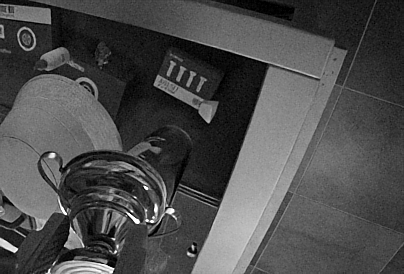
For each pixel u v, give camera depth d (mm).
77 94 531
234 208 484
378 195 1220
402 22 989
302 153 446
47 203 503
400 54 1024
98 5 473
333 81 394
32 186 495
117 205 245
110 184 254
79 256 207
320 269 1465
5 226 715
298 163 454
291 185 1401
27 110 519
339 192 1301
